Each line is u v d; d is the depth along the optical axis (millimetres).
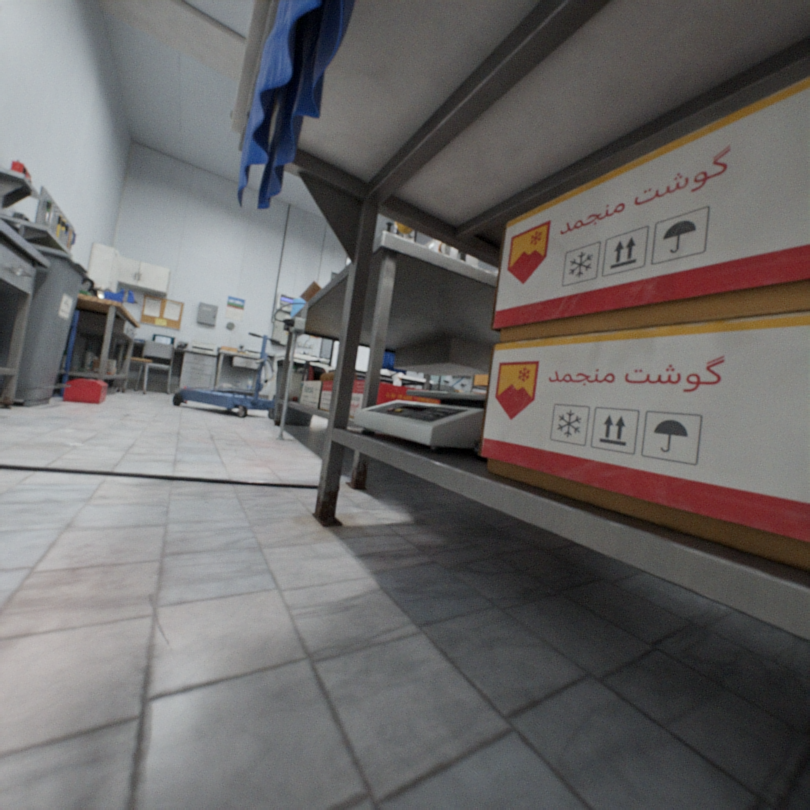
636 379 309
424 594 554
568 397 361
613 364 328
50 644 355
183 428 2019
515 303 438
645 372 304
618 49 471
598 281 349
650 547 260
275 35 300
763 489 234
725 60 465
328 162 787
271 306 6902
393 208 881
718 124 278
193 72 4219
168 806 234
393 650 417
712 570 229
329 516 830
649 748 329
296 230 7083
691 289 281
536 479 389
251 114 469
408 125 653
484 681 387
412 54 518
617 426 318
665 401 289
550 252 403
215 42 3722
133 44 3938
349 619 465
